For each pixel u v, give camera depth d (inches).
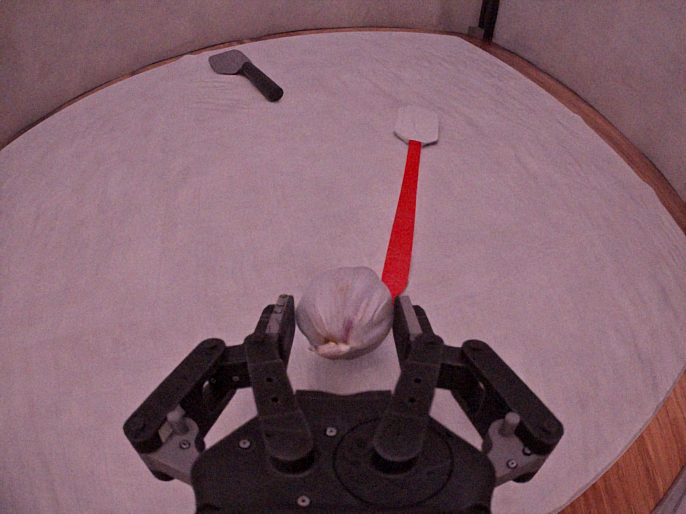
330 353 5.60
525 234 11.09
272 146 13.80
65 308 8.50
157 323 8.26
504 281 9.81
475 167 13.38
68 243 10.32
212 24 24.37
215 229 10.78
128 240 10.46
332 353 5.62
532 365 8.05
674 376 6.99
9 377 6.31
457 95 18.16
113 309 8.59
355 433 3.22
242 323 8.72
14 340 7.10
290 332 6.03
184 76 20.48
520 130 16.11
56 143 16.24
